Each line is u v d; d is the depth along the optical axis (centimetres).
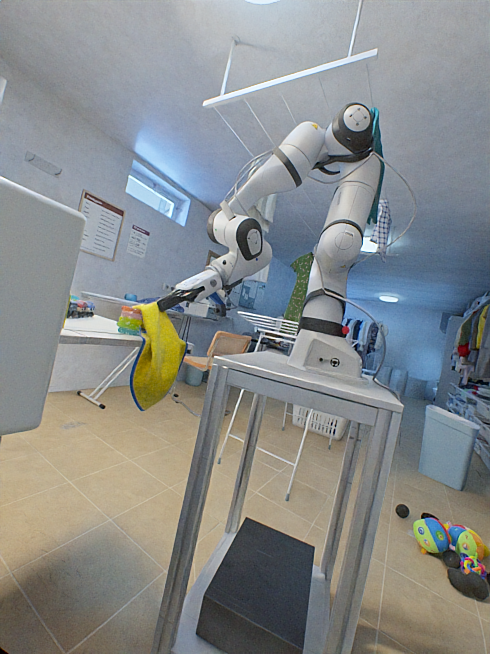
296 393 56.3
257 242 75.3
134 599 84.2
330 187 243.0
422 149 175.4
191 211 328.3
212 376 61.8
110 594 84.1
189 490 61.2
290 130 183.8
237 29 126.5
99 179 233.4
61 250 38.1
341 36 120.4
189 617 69.1
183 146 227.2
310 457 213.7
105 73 167.7
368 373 749.0
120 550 99.6
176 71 155.9
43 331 38.0
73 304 71.7
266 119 178.4
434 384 672.4
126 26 135.8
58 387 234.4
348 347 72.3
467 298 515.0
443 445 217.3
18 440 152.6
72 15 135.4
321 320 73.0
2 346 34.3
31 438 157.3
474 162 176.8
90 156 224.1
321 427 268.1
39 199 35.0
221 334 246.1
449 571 118.0
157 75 161.3
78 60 162.2
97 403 223.1
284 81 112.6
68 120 206.7
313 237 374.9
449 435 215.5
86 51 154.9
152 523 115.3
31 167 193.1
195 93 168.9
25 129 186.7
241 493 100.8
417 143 171.4
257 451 205.2
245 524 92.1
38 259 36.0
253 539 86.2
